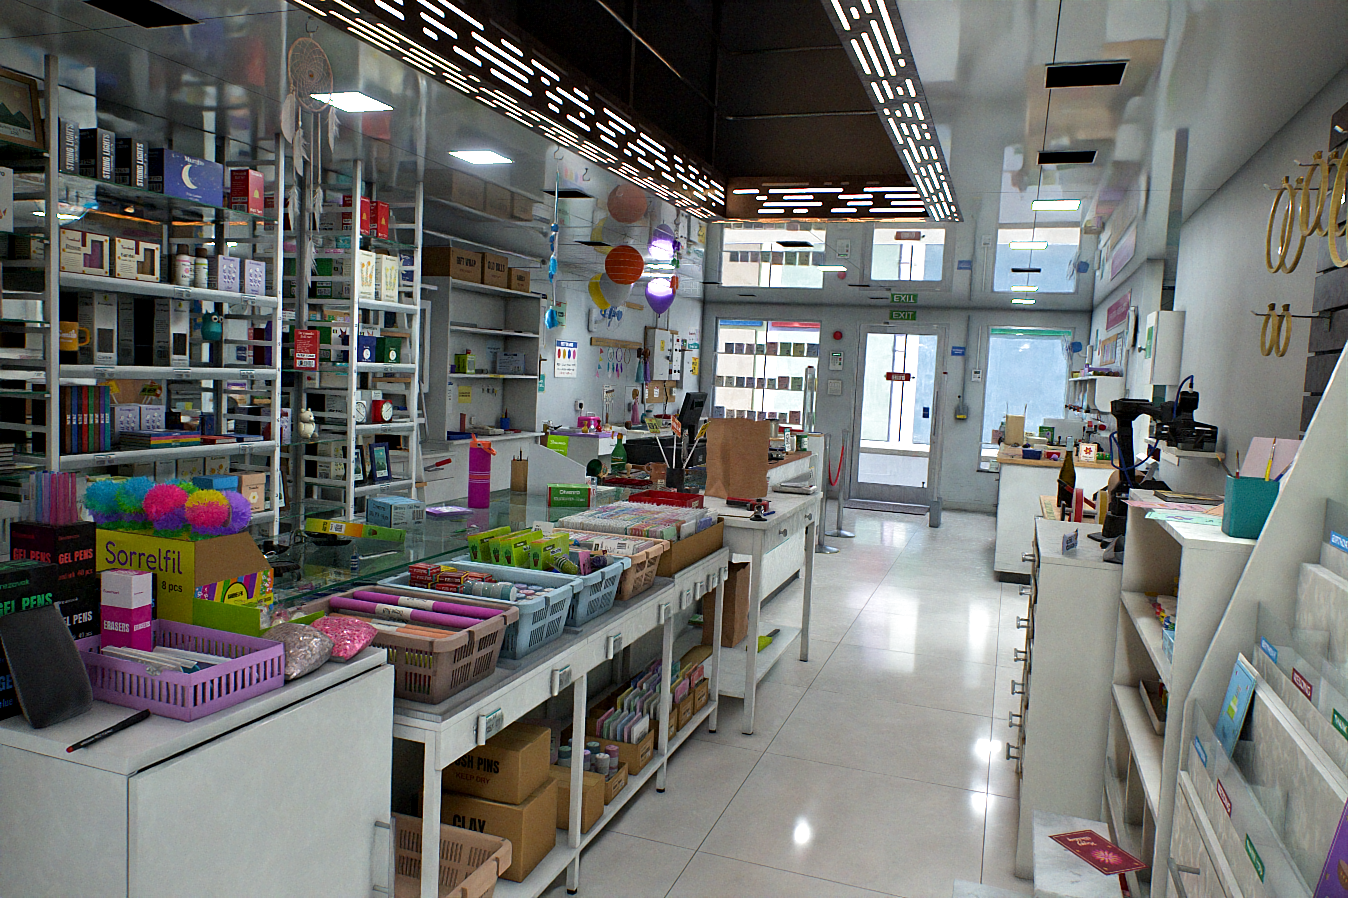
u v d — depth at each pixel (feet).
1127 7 6.727
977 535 29.165
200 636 5.447
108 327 10.506
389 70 9.085
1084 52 7.668
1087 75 8.199
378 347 14.447
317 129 11.646
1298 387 8.252
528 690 7.107
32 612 4.650
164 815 4.381
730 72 17.587
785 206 16.413
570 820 8.262
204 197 10.986
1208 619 5.618
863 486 35.979
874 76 8.499
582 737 8.215
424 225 19.683
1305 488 5.304
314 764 5.334
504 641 7.440
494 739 7.850
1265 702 4.786
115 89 10.263
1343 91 7.659
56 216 9.257
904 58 7.985
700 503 12.826
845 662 15.478
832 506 34.077
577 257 24.167
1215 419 11.531
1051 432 29.344
